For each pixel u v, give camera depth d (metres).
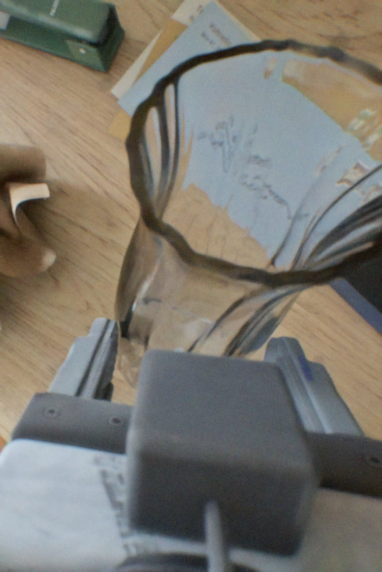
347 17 0.341
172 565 0.069
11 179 0.408
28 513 0.081
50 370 0.420
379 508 0.084
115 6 0.387
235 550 0.075
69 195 0.407
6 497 0.085
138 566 0.071
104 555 0.074
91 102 0.397
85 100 0.398
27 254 0.403
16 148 0.368
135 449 0.071
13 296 0.428
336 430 0.120
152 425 0.073
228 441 0.070
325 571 0.072
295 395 0.139
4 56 0.418
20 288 0.425
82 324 0.409
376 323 0.334
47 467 0.092
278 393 0.083
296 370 0.152
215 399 0.081
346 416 0.127
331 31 0.343
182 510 0.073
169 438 0.071
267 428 0.073
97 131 0.397
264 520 0.070
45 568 0.074
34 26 0.401
